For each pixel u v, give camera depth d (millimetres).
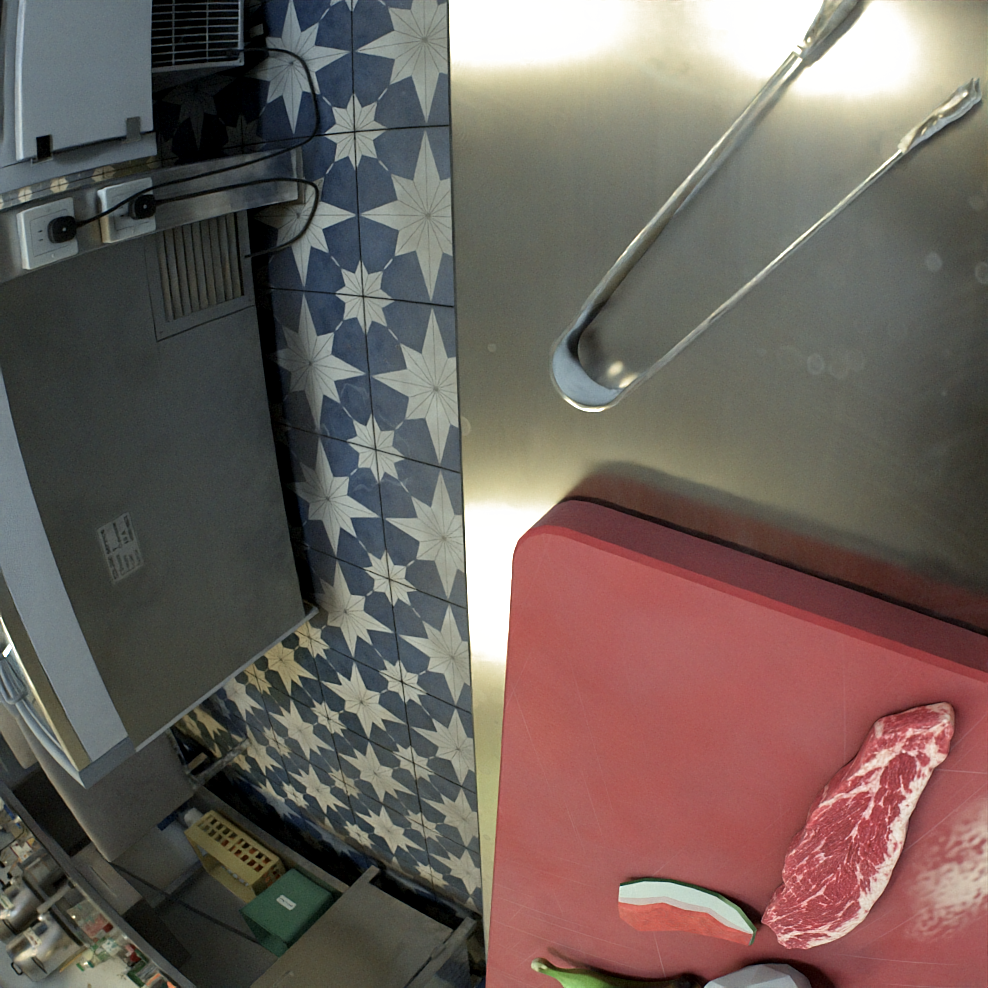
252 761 2480
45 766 1637
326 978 1837
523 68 183
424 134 1028
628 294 201
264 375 1476
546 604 240
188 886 2703
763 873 241
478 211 214
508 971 407
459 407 254
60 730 1115
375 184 1118
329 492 1518
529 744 278
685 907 261
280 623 1611
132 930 1881
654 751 243
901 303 158
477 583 286
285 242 1255
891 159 135
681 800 247
